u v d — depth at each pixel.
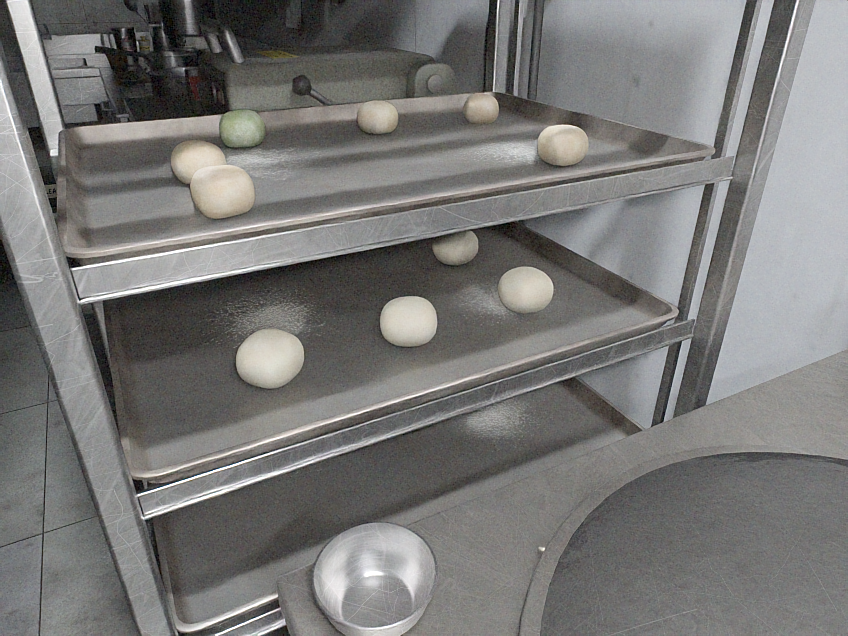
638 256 1.047
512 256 0.888
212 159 0.559
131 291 0.384
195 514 0.697
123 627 1.297
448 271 0.842
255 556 0.646
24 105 2.778
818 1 0.711
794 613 0.318
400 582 0.433
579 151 0.616
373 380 0.612
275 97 1.038
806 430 0.582
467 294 0.780
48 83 0.676
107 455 0.400
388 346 0.669
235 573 0.627
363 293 0.783
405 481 0.742
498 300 0.766
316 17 2.175
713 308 0.661
